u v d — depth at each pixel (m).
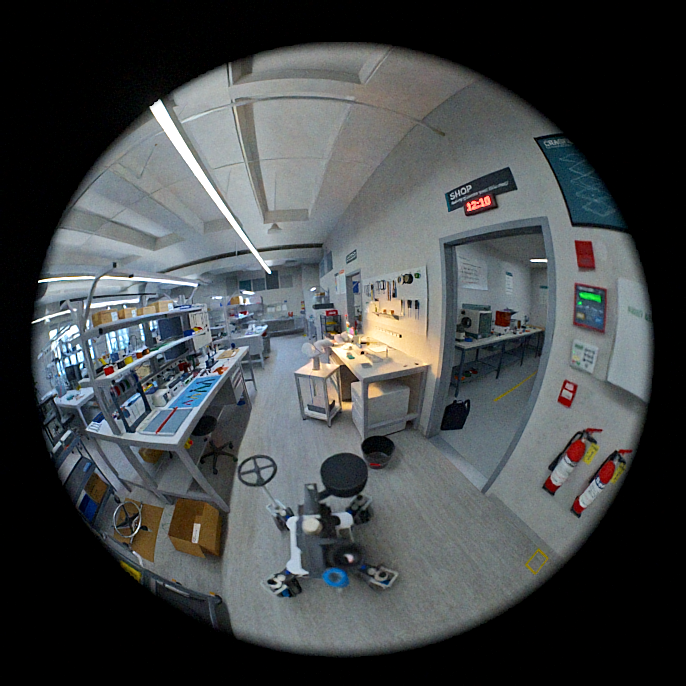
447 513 0.960
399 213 1.787
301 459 1.758
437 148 0.869
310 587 0.478
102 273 0.376
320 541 0.511
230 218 1.836
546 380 0.652
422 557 0.643
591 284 0.282
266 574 0.529
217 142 0.814
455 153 0.750
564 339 0.522
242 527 0.898
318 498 0.812
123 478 0.621
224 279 7.301
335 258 4.806
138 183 0.652
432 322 1.699
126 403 1.016
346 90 0.451
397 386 2.005
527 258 2.982
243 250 5.353
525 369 3.139
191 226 2.634
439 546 0.693
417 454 1.699
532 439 0.701
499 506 0.797
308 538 0.552
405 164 1.350
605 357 0.244
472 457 1.466
